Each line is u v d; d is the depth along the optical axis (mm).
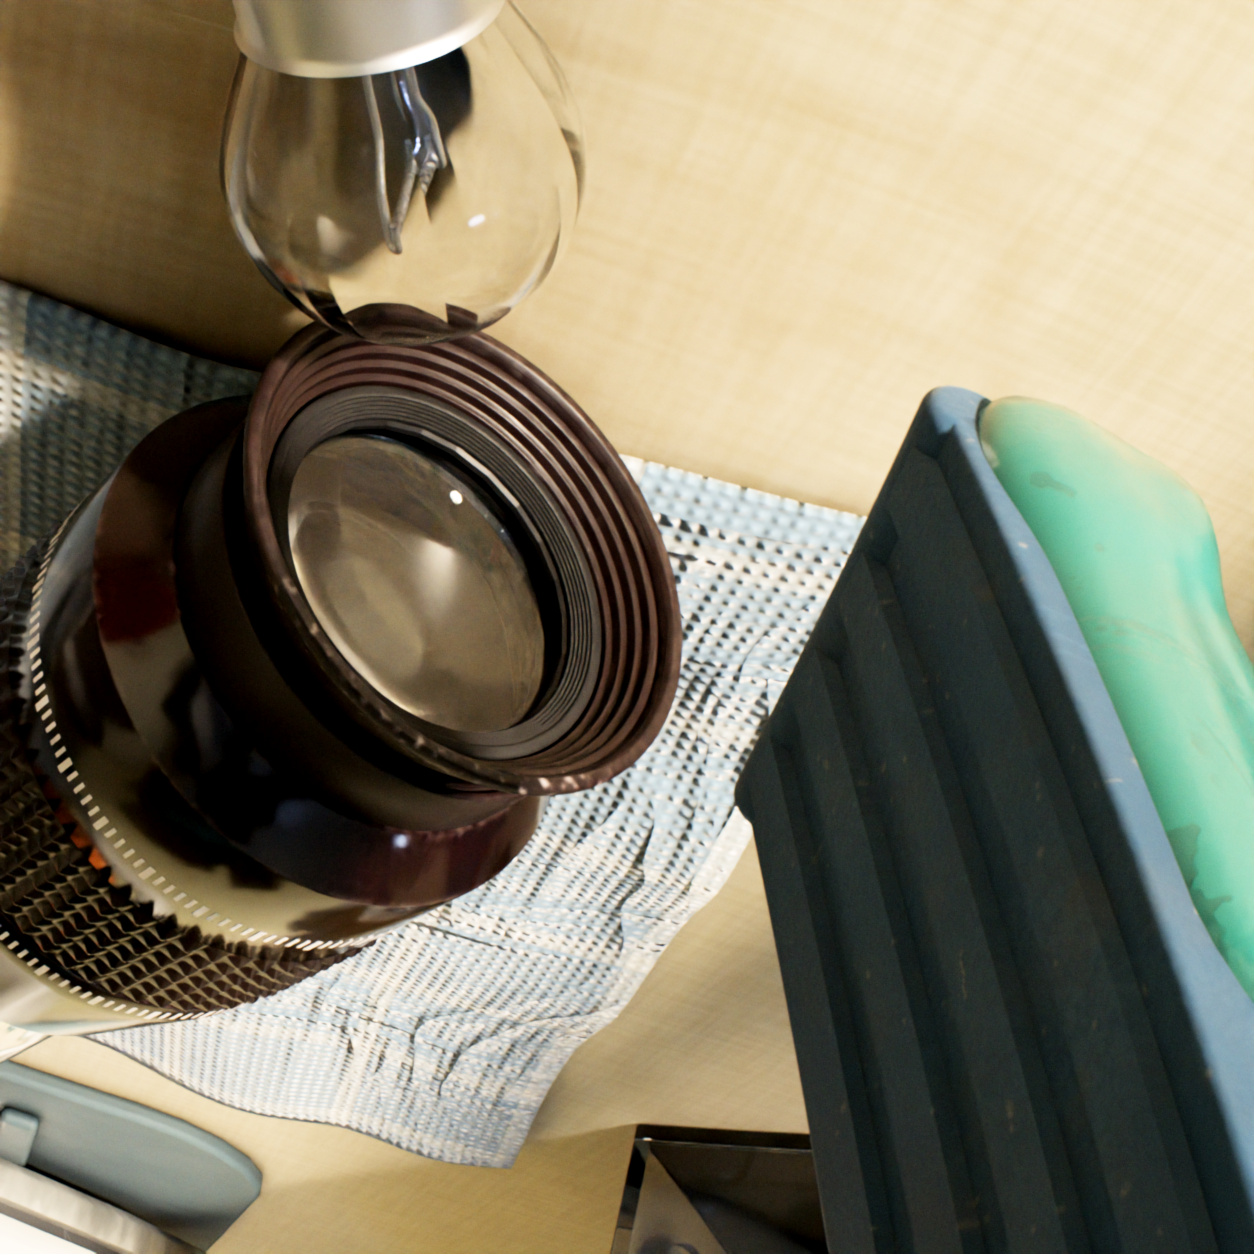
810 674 78
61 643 133
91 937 144
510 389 138
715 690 167
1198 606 62
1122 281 113
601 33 112
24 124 135
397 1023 261
